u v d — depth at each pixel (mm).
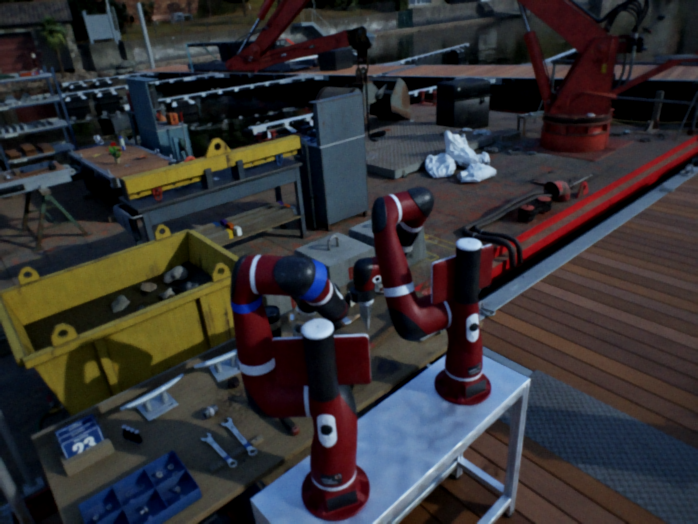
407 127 8820
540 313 3619
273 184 4710
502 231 4928
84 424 1673
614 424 2640
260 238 5230
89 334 2558
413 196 1701
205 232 4634
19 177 5313
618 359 3106
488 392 1827
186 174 4140
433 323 1709
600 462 2434
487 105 8786
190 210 4244
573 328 3433
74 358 2586
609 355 3147
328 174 5015
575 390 2887
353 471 1437
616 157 6777
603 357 3133
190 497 1483
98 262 3364
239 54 8238
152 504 1502
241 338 1334
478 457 2524
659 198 5380
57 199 6986
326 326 1248
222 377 2002
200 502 1500
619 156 6806
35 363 2424
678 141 7227
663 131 7775
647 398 2795
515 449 2026
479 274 1653
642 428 2601
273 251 4918
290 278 1217
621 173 6184
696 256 4187
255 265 1253
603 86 6824
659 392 2828
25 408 3118
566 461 2462
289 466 2257
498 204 5576
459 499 2320
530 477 2396
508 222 5113
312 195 5138
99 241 5488
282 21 7823
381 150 7549
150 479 1540
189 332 2987
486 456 2526
